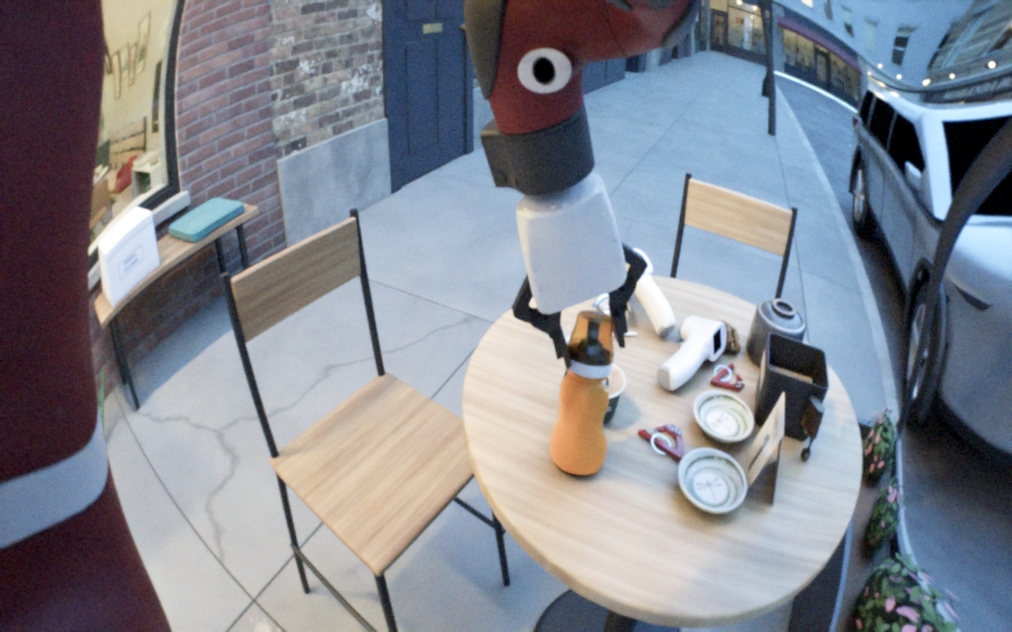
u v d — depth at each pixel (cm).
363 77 316.9
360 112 323.4
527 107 39.4
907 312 203.8
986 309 113.4
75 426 13.9
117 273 148.5
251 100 237.6
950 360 124.5
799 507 54.6
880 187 291.7
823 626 69.8
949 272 134.3
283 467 97.7
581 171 43.1
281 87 256.1
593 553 52.3
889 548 74.5
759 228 129.2
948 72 1528.9
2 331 11.1
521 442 66.0
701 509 56.4
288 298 97.2
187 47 181.0
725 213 133.6
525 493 59.2
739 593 46.3
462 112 437.2
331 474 97.4
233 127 231.2
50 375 12.5
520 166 43.2
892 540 74.6
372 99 330.9
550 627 116.8
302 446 103.0
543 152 41.4
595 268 49.0
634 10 26.6
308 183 292.5
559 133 40.7
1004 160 68.2
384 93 339.2
